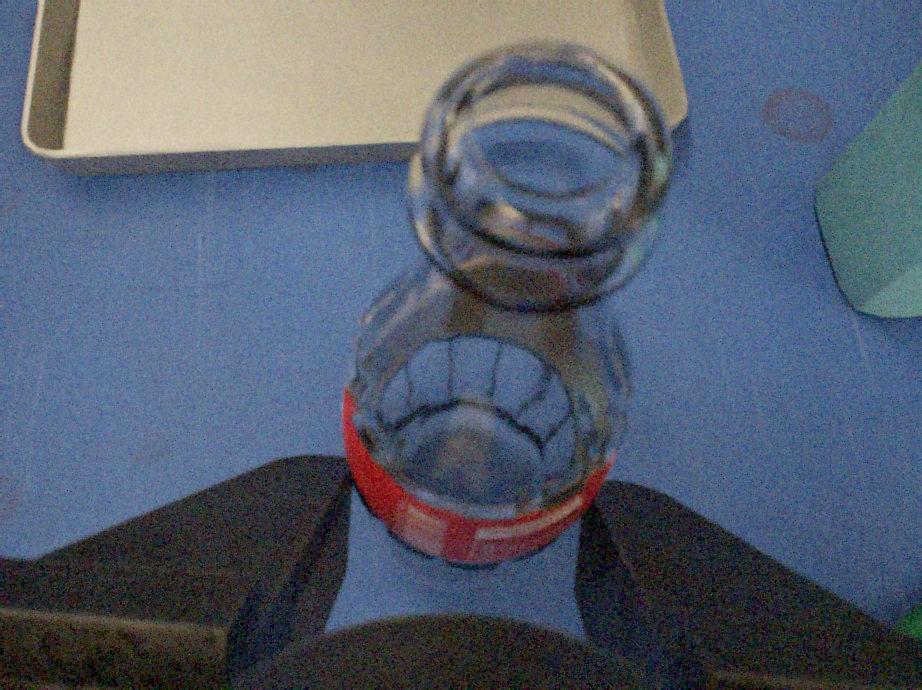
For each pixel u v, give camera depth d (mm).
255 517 124
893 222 227
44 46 261
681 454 236
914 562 228
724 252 264
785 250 265
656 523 136
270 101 272
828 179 262
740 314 255
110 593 82
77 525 220
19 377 235
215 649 77
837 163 258
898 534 231
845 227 250
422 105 275
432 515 122
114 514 221
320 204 263
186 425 232
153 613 78
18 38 282
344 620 214
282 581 102
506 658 58
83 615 77
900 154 221
